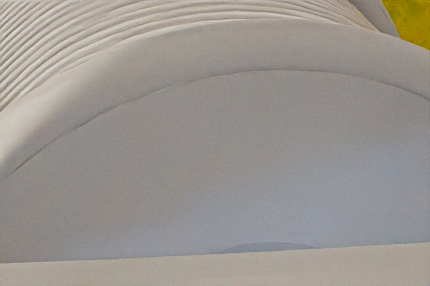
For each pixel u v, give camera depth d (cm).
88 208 8.7
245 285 6.1
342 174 9.1
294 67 8.6
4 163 8.4
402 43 8.9
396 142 9.0
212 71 8.5
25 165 8.5
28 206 8.6
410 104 8.9
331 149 8.9
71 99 8.4
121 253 9.0
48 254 8.8
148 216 8.9
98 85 8.4
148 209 8.8
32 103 8.4
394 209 9.3
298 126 8.8
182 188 8.8
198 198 8.9
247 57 8.5
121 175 8.7
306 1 10.7
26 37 10.7
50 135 8.4
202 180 8.8
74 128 8.4
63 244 8.8
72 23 10.4
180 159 8.7
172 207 8.9
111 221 8.8
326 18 10.3
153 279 6.3
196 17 9.7
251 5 10.1
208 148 8.7
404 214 9.3
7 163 8.4
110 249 8.9
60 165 8.5
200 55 8.4
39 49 10.2
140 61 8.4
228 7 10.0
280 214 9.1
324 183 9.1
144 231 8.9
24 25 11.0
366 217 9.3
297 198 9.1
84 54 9.6
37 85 9.6
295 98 8.7
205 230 9.0
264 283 6.1
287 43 8.5
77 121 8.4
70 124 8.4
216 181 8.9
